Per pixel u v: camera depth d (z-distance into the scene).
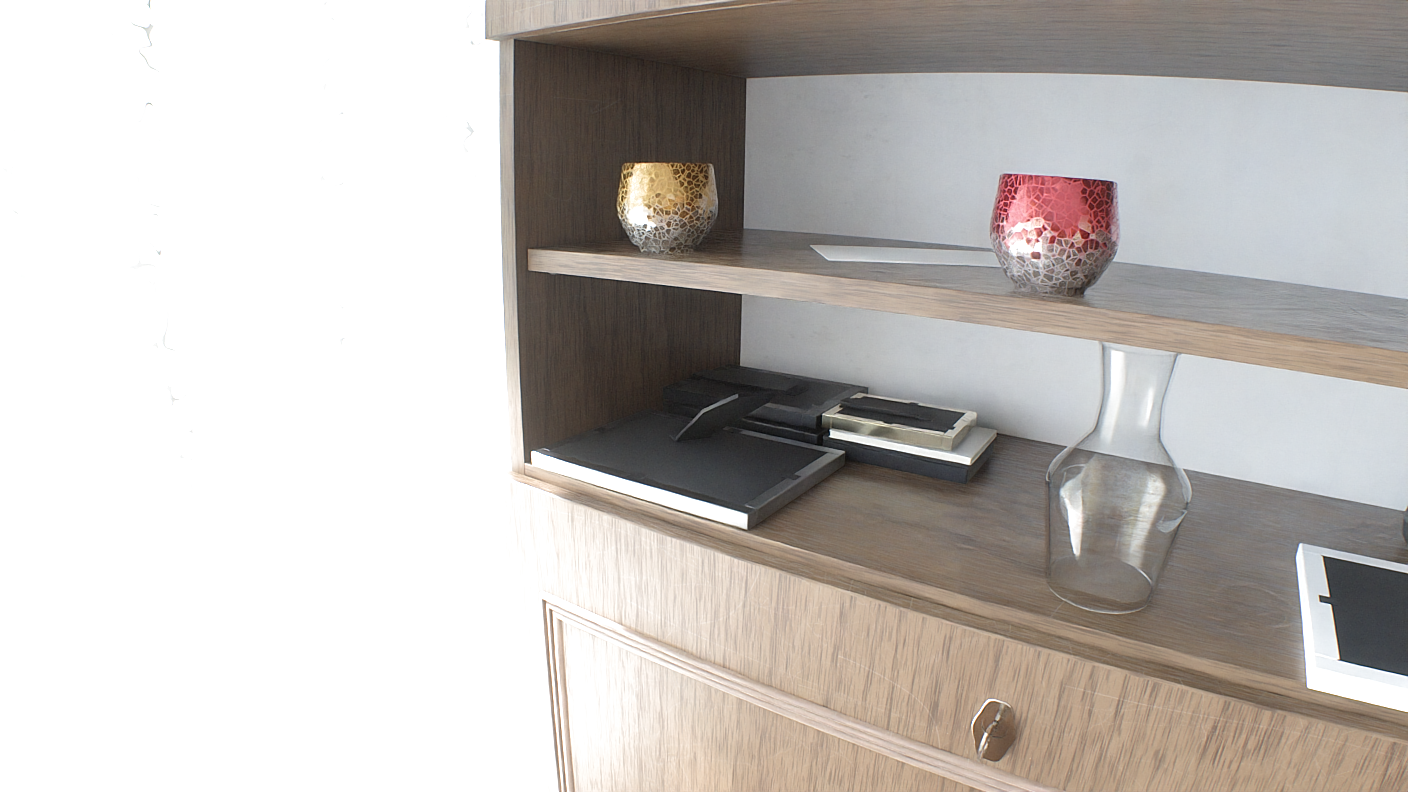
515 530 0.674
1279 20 0.366
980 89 0.713
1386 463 0.565
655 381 0.810
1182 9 0.379
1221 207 0.611
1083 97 0.660
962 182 0.744
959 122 0.732
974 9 0.442
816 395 0.790
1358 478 0.581
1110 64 0.587
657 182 0.578
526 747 0.745
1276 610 0.428
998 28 0.492
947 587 0.477
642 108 0.725
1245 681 0.375
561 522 0.636
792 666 0.531
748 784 0.579
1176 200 0.633
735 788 0.588
